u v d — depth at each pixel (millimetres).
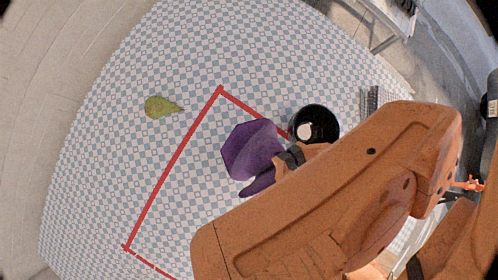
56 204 433
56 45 303
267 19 483
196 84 469
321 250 64
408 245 1496
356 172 89
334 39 496
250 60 478
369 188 62
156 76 462
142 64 459
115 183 452
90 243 442
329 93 492
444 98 1556
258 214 101
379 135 101
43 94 343
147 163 459
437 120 74
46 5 203
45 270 566
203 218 468
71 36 332
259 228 92
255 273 72
